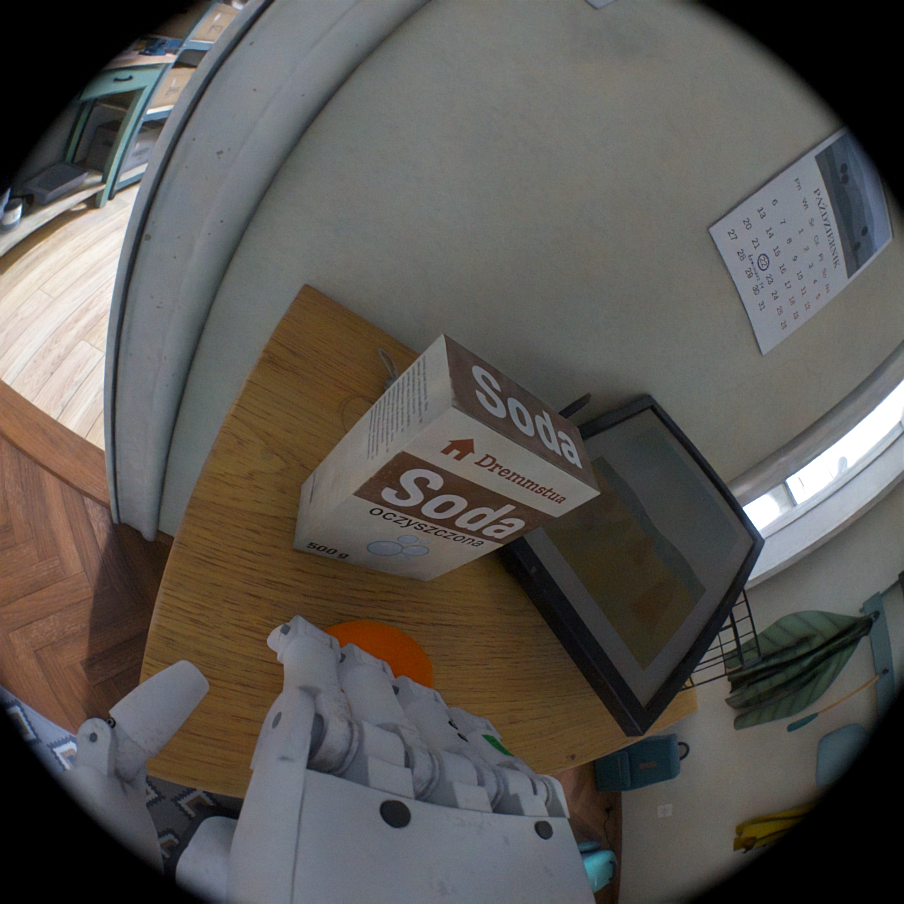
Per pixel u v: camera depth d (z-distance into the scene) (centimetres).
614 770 122.8
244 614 16.4
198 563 16.1
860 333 35.2
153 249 29.0
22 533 48.5
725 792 87.0
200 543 16.7
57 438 66.9
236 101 19.2
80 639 50.7
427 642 23.1
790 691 94.9
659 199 28.8
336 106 22.7
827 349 39.5
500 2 14.3
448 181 29.3
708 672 137.4
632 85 19.7
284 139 22.7
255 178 25.0
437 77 21.2
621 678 23.6
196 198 26.0
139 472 58.8
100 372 86.0
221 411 50.3
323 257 34.7
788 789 59.0
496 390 15.6
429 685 16.2
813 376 44.2
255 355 43.4
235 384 46.7
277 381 26.1
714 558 34.3
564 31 16.3
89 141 79.1
